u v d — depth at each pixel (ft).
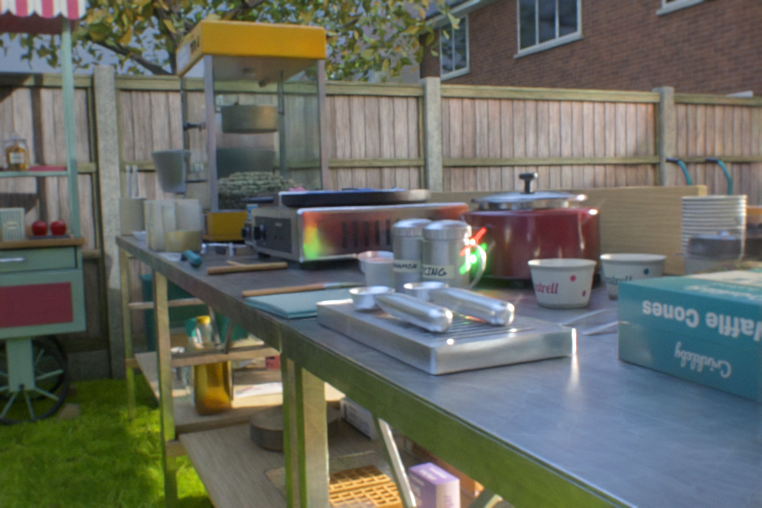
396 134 15.533
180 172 9.674
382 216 5.221
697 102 18.704
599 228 3.969
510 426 1.599
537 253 3.771
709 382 1.848
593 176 17.674
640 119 18.123
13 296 10.499
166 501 7.301
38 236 11.190
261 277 4.641
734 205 3.409
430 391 1.898
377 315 2.631
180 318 11.602
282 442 6.459
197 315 11.705
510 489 1.507
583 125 17.434
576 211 3.803
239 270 4.978
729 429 1.532
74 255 10.863
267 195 6.874
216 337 7.569
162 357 7.023
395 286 3.740
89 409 11.522
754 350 1.712
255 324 3.376
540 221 3.757
